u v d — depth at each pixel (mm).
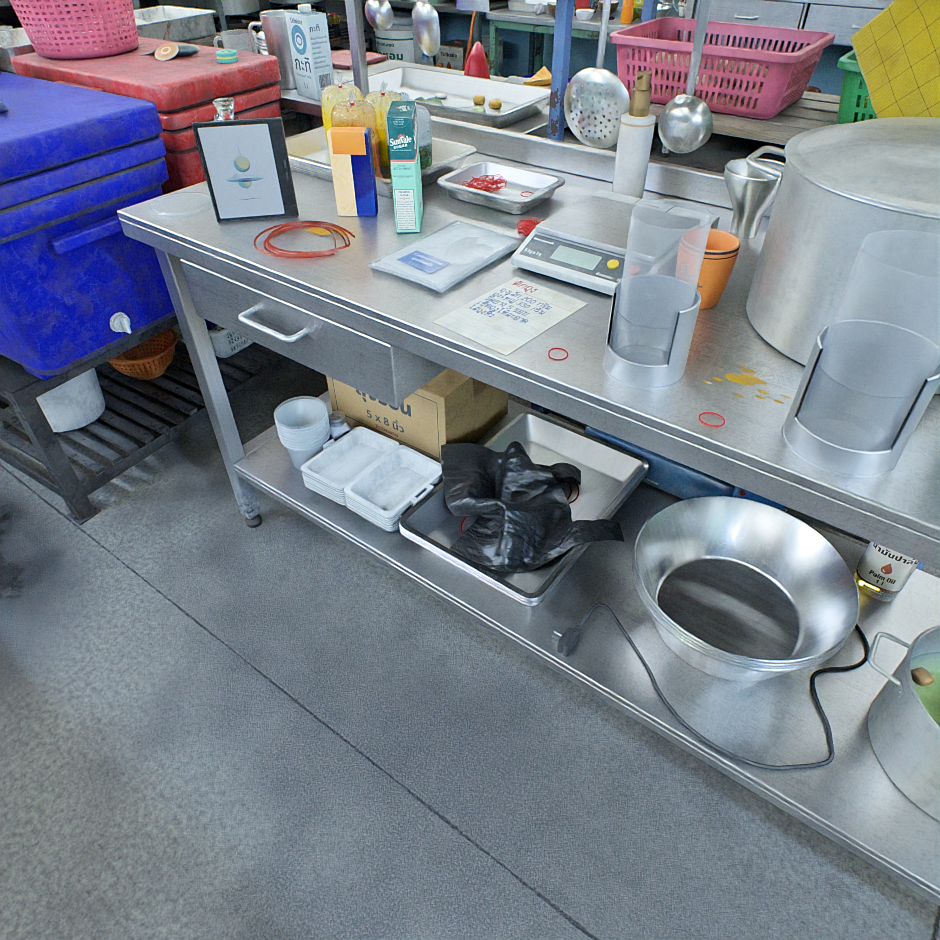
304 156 1404
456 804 1206
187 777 1246
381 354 965
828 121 1237
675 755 1269
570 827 1175
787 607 1221
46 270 1336
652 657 1175
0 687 1387
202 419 1969
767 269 824
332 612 1521
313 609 1528
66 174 1281
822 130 821
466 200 1211
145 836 1170
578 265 959
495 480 1458
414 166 1044
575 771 1248
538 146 1335
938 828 962
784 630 1184
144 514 1760
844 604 1114
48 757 1276
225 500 1797
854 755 1042
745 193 1024
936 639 1049
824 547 1188
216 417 1485
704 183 1183
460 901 1092
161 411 1929
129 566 1628
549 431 1560
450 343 863
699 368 805
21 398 1504
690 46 1217
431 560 1345
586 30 3756
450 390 1436
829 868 1124
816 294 755
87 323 1454
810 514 680
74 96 1415
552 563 1312
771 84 1188
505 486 1421
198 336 1360
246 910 1085
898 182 670
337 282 982
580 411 792
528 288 961
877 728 1037
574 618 1238
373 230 1124
